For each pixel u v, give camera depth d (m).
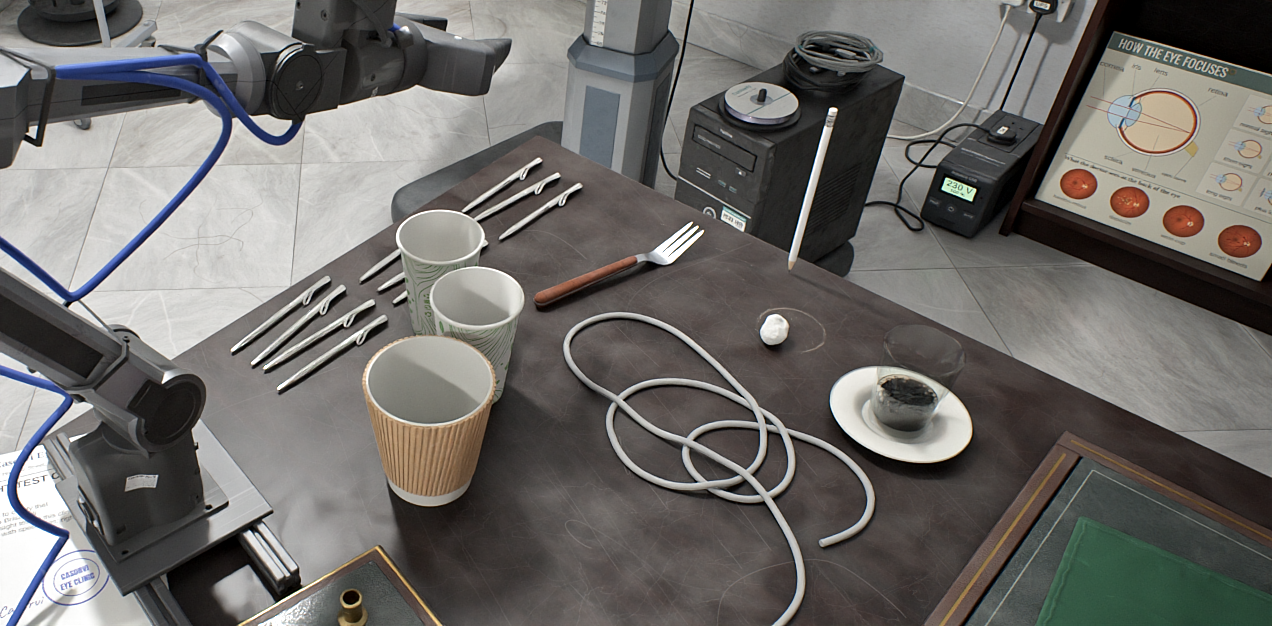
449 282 0.962
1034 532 0.858
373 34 0.806
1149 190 2.183
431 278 0.987
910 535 0.876
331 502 0.906
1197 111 2.086
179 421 0.789
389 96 2.864
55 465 0.918
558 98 2.845
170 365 0.782
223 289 2.277
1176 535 0.856
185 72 0.683
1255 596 0.813
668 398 0.992
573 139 2.162
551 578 0.848
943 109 2.641
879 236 2.384
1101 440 0.950
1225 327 2.154
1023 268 2.296
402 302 1.097
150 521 0.847
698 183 1.997
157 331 2.181
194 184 0.760
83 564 0.862
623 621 0.819
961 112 2.615
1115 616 0.801
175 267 2.335
